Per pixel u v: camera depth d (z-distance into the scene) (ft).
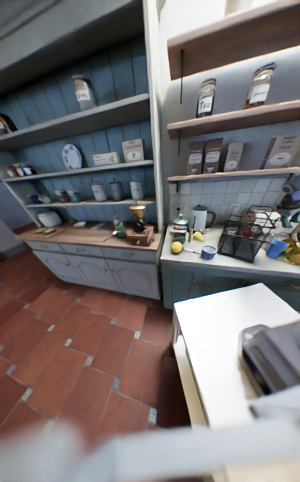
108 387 2.553
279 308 1.559
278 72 1.746
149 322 3.637
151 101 1.711
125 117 2.191
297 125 2.010
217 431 0.410
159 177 2.517
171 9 1.639
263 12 1.193
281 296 2.239
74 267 4.146
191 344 1.306
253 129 2.165
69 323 3.788
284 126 2.053
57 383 2.658
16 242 7.905
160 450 0.388
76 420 2.219
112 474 0.346
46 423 2.214
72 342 3.328
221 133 2.299
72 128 2.434
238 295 1.766
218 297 1.764
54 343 3.338
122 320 3.748
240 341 1.227
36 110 2.717
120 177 3.224
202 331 1.405
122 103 1.810
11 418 2.284
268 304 1.616
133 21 1.620
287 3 1.137
